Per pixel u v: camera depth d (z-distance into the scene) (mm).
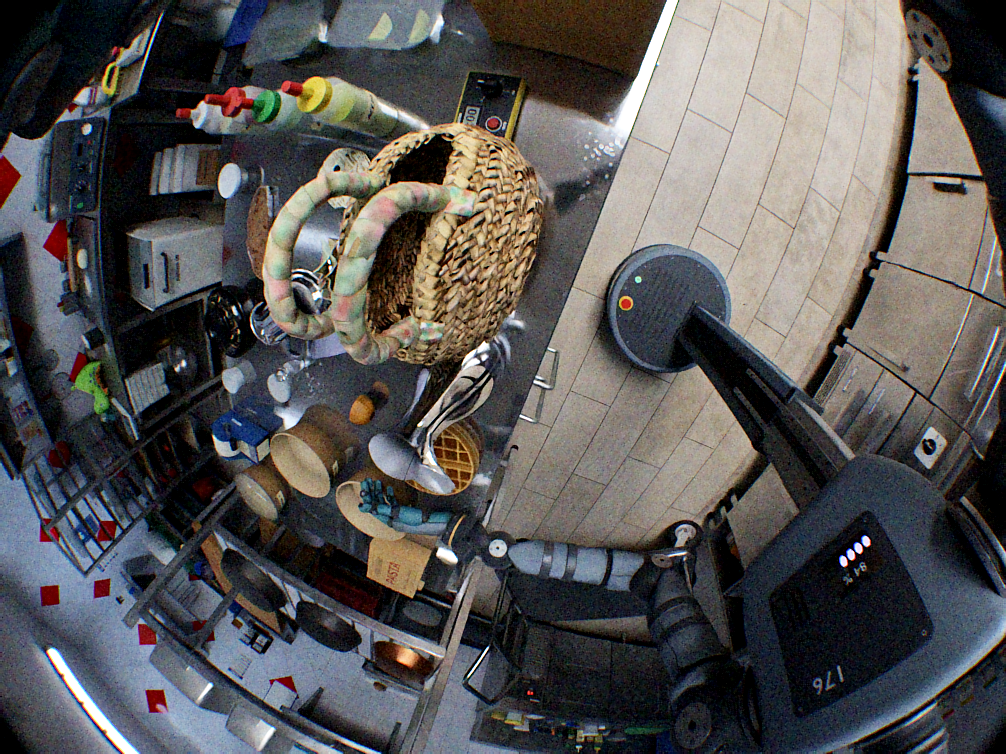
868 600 118
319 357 579
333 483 759
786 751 96
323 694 1723
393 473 333
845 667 103
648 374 1388
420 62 335
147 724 660
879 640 90
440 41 315
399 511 503
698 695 224
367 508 502
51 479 760
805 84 647
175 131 1030
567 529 1893
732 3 557
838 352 1038
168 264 1015
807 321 1110
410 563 743
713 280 968
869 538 144
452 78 344
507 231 245
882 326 759
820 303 1058
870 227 826
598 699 1754
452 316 254
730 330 767
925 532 99
